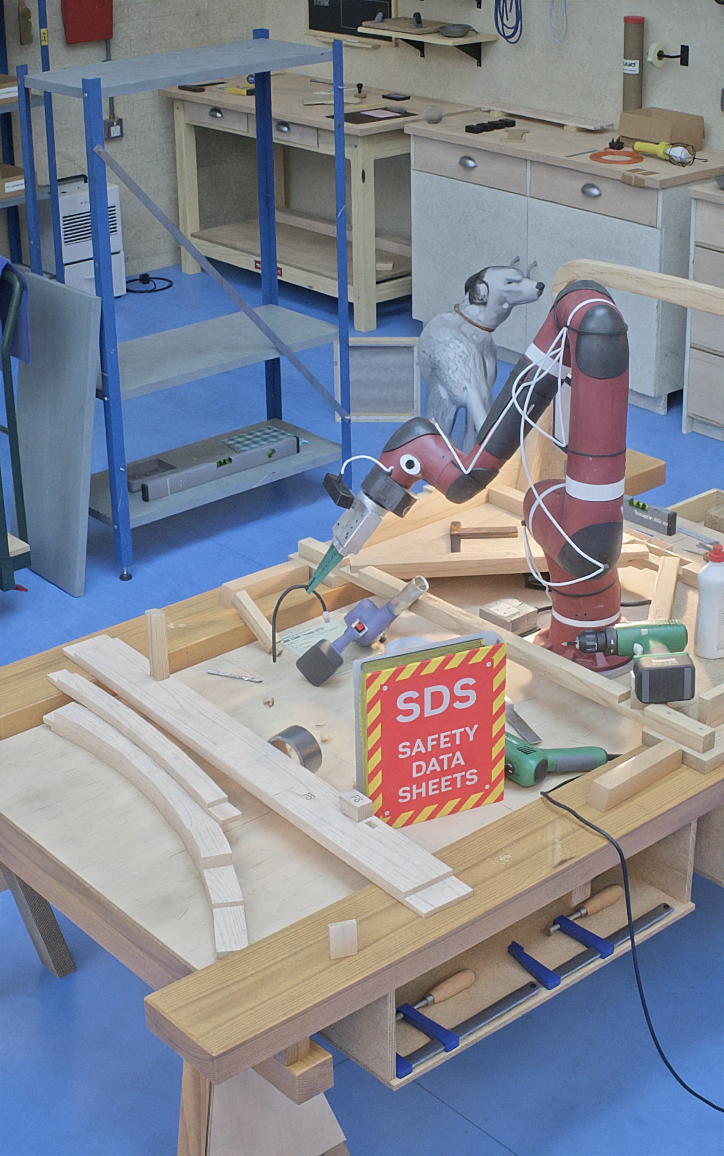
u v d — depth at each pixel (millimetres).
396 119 7377
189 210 8390
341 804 3002
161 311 7977
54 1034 3532
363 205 7410
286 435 6002
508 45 7395
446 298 7328
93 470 6268
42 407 5339
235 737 3236
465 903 2807
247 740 3226
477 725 3080
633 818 3018
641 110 6784
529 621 3739
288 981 2634
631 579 3978
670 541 4159
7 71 7673
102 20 7885
